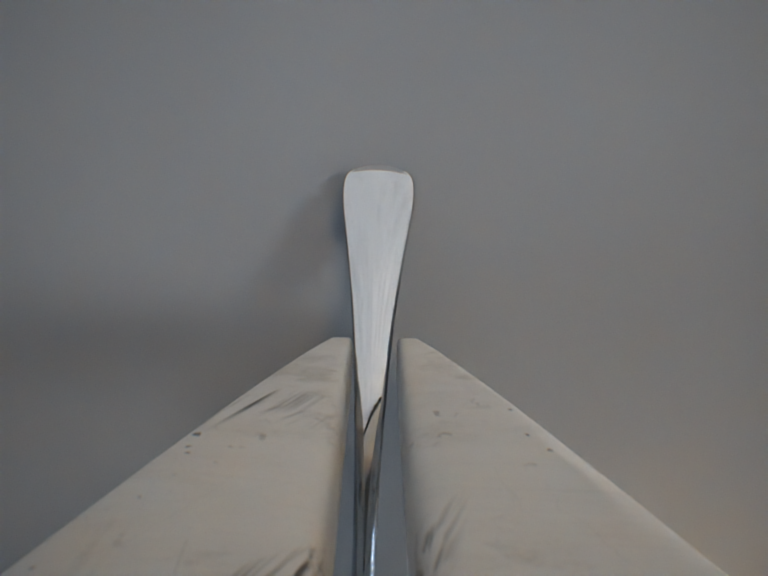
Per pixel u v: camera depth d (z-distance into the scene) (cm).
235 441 9.2
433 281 16.9
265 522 7.2
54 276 16.5
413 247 17.3
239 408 10.4
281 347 16.0
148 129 18.5
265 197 17.7
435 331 16.3
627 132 19.2
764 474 15.2
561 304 16.8
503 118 19.2
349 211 16.7
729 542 14.6
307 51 19.9
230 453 8.8
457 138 18.8
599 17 21.0
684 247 17.7
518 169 18.5
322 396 11.0
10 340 15.8
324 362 12.8
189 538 6.8
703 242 17.7
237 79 19.4
